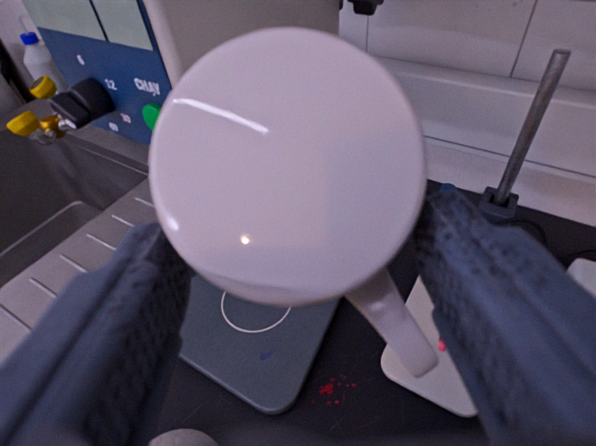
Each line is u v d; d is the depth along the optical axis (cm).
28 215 97.5
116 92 21.8
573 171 46.7
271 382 39.9
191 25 18.0
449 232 8.2
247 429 38.8
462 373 7.8
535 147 47.2
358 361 43.1
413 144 8.3
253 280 8.4
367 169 8.1
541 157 47.7
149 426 7.4
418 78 49.4
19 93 126.1
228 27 20.1
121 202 65.9
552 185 54.6
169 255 9.9
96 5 17.6
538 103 29.0
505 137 48.4
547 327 5.6
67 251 58.4
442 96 49.3
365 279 8.5
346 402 40.0
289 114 8.0
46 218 101.6
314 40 8.2
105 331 6.5
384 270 11.4
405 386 40.0
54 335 6.4
